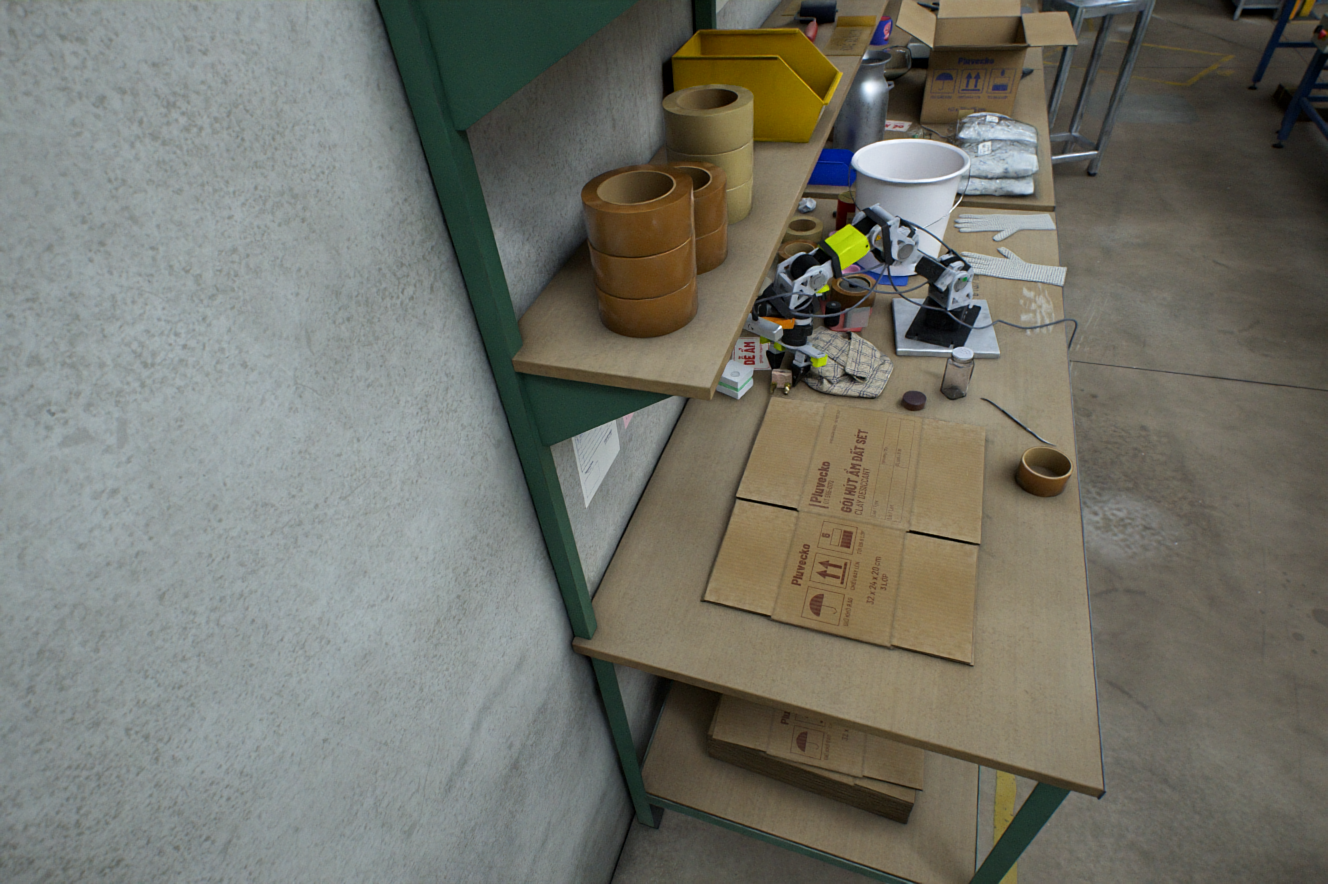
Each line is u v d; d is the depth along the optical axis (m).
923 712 1.037
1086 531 2.267
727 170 0.911
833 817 1.551
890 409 1.509
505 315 0.757
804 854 1.542
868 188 1.756
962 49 2.362
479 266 0.708
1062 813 1.694
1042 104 2.612
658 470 1.447
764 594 1.197
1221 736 1.784
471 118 0.613
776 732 1.576
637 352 0.772
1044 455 1.333
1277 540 2.174
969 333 1.631
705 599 1.204
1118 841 1.641
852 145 2.374
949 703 1.043
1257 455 2.422
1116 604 2.073
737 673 1.110
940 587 1.169
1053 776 0.959
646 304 0.760
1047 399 1.484
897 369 1.602
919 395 1.505
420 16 0.564
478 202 0.678
